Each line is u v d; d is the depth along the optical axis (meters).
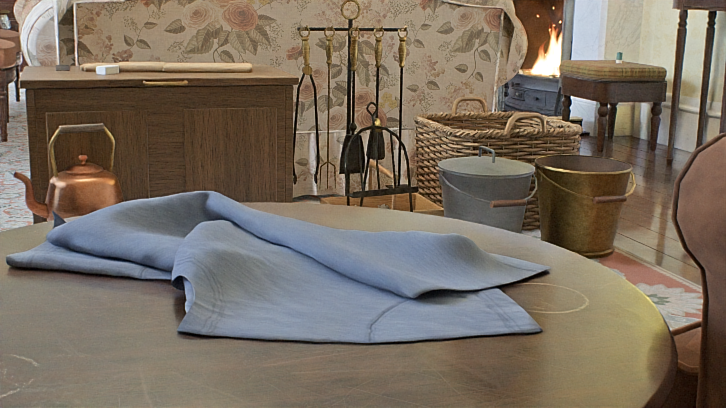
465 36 3.019
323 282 0.641
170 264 0.647
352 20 2.694
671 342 0.552
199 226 0.676
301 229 0.692
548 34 5.619
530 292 0.640
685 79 4.128
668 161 3.724
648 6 4.359
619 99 3.940
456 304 0.605
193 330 0.546
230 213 0.727
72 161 2.212
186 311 0.567
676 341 0.800
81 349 0.521
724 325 0.681
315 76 2.867
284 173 2.396
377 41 2.690
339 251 0.652
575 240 2.361
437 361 0.517
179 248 0.641
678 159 3.887
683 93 4.147
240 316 0.573
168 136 2.278
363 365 0.509
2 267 0.668
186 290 0.588
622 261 2.351
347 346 0.536
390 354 0.525
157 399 0.460
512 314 0.586
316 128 2.694
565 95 4.239
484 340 0.549
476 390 0.480
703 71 3.899
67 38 2.592
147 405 0.454
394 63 2.952
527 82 5.254
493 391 0.479
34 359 0.505
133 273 0.650
